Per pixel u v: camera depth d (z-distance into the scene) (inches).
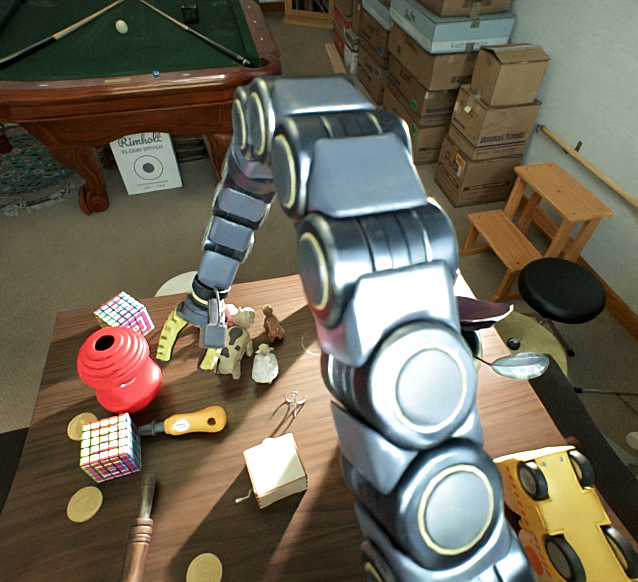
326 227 7.06
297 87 8.97
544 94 85.66
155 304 33.27
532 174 73.99
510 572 7.99
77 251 87.99
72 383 28.54
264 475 22.79
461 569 7.55
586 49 75.26
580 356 71.08
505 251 74.28
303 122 7.84
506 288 76.12
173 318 21.09
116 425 23.95
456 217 96.18
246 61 76.04
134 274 83.59
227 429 26.42
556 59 81.53
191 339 31.02
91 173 89.55
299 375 29.01
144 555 21.18
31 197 99.99
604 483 30.92
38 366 69.32
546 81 84.65
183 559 21.72
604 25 72.13
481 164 90.92
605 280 78.05
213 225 18.10
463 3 86.44
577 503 19.56
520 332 51.56
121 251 88.05
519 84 80.12
